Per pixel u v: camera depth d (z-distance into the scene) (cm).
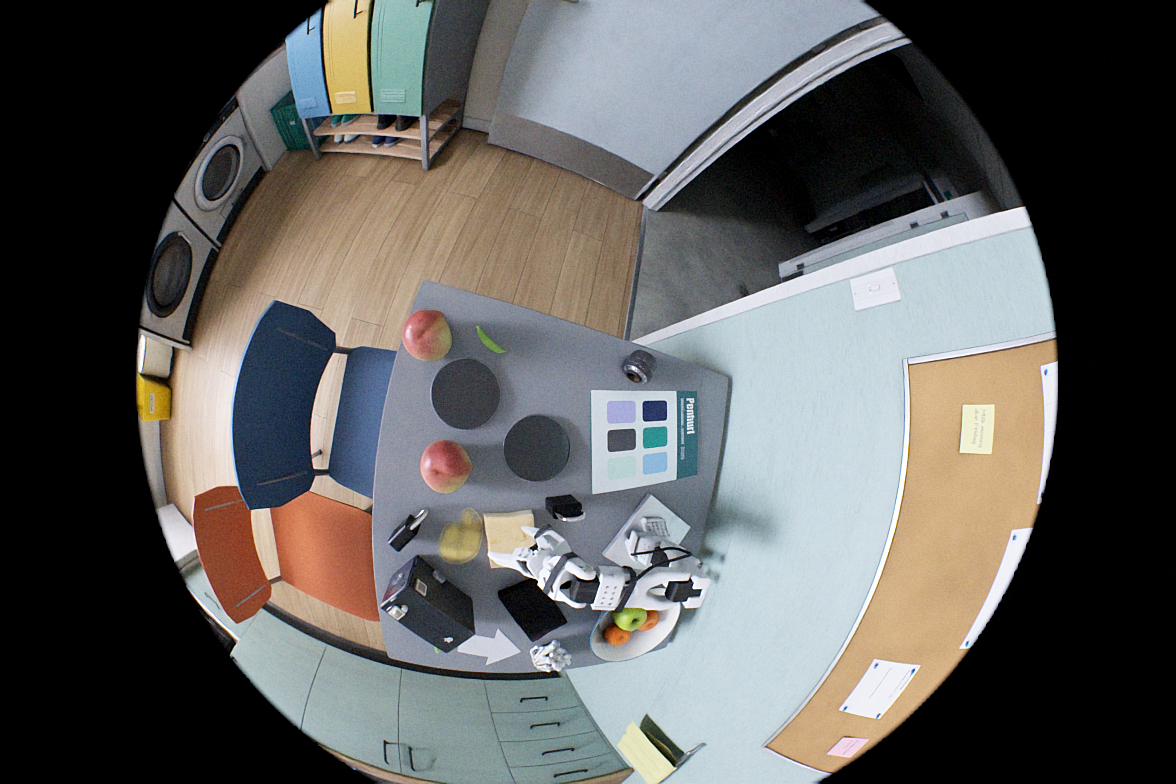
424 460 35.0
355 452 55.1
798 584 37.0
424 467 34.6
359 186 89.6
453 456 36.2
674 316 160.0
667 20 41.4
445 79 62.5
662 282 159.2
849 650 18.0
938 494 17.7
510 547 42.0
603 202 148.5
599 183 149.2
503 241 122.4
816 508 40.9
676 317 160.6
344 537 48.8
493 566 40.2
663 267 161.0
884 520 26.7
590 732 53.3
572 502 45.1
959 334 18.4
